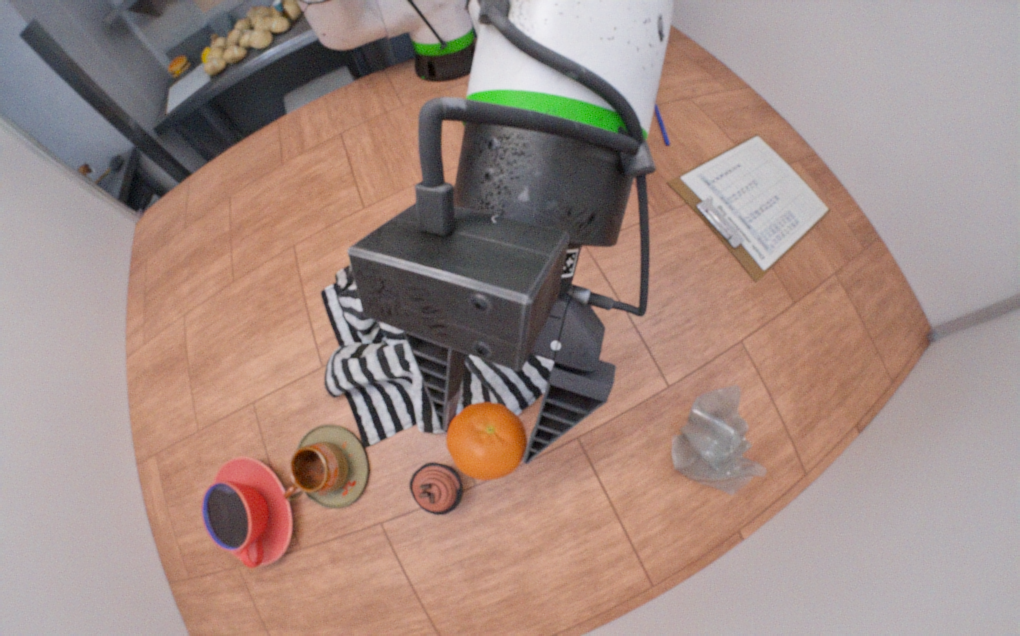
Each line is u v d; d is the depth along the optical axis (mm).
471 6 227
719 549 368
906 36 245
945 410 257
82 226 431
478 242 114
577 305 201
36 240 307
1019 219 191
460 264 103
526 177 147
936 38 198
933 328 422
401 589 375
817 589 205
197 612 348
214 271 537
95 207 474
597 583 369
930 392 315
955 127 249
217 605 356
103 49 534
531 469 419
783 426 410
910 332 432
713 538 374
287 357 478
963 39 155
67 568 201
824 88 460
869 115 400
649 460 413
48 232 337
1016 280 223
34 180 297
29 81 319
